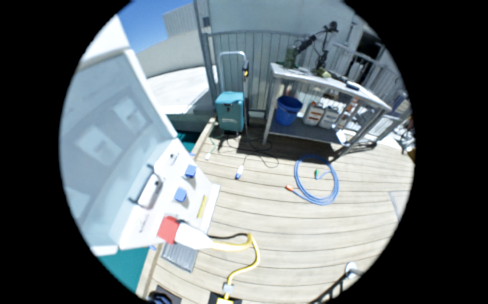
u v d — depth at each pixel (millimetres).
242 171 1009
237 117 1069
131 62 129
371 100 443
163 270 438
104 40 65
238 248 258
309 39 549
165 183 296
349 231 530
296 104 1016
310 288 330
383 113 460
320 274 379
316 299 263
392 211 480
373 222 490
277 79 615
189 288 379
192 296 341
